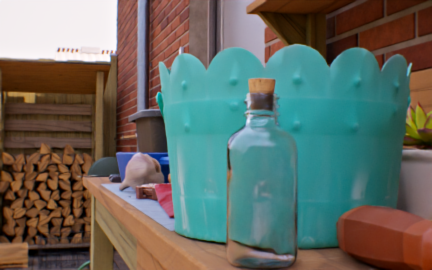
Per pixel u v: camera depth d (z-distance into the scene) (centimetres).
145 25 397.3
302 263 33.1
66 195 527.1
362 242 30.6
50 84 554.3
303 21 146.7
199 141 40.0
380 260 28.9
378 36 127.0
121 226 85.0
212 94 39.2
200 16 300.2
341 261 33.8
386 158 40.2
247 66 37.9
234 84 38.3
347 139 38.0
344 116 37.8
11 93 566.1
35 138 567.2
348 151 38.1
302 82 37.3
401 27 118.8
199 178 40.2
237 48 38.1
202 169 39.9
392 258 27.7
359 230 31.0
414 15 115.0
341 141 37.9
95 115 565.7
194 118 40.2
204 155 39.8
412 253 26.0
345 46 140.8
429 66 109.8
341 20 142.8
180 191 42.2
